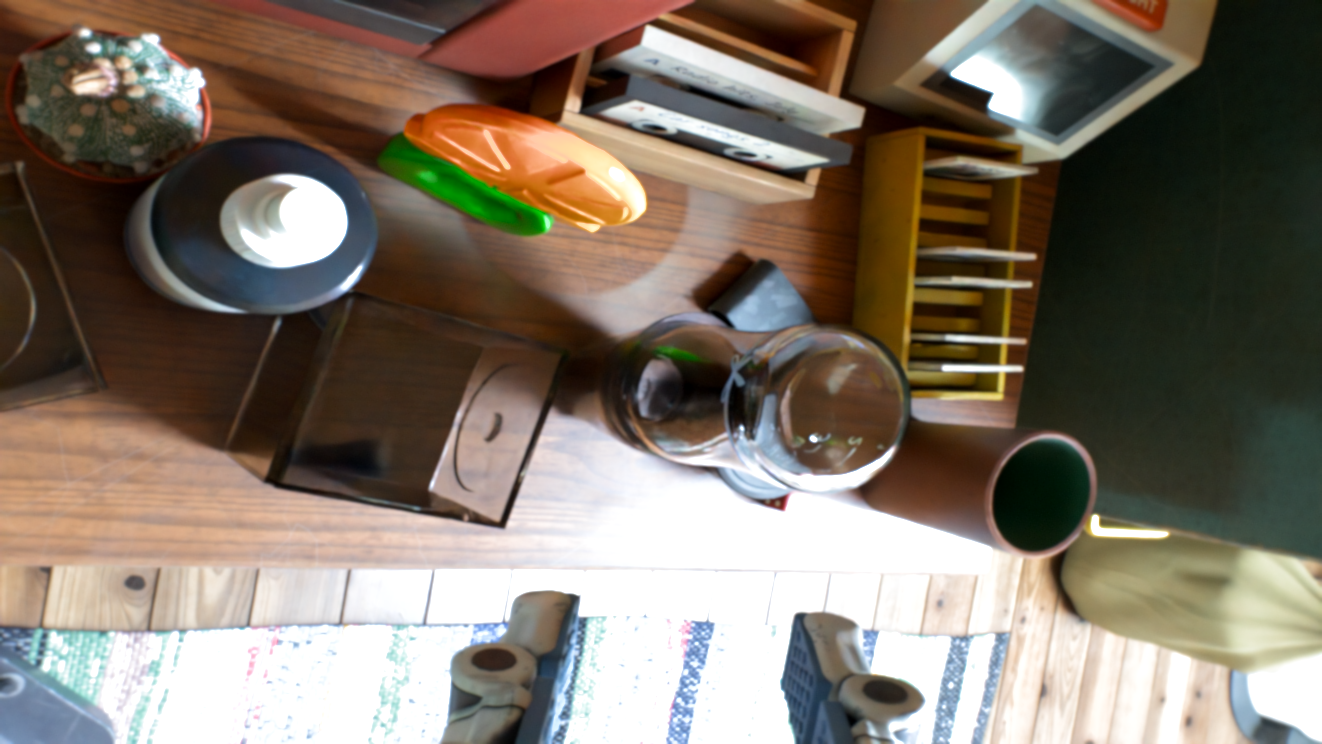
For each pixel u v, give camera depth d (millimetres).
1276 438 547
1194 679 1917
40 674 1004
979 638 1636
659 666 1361
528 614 208
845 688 190
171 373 376
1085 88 493
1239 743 2002
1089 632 1766
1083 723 1779
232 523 390
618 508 466
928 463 488
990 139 505
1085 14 454
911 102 500
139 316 369
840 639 208
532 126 313
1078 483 491
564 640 200
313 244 264
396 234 410
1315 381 535
